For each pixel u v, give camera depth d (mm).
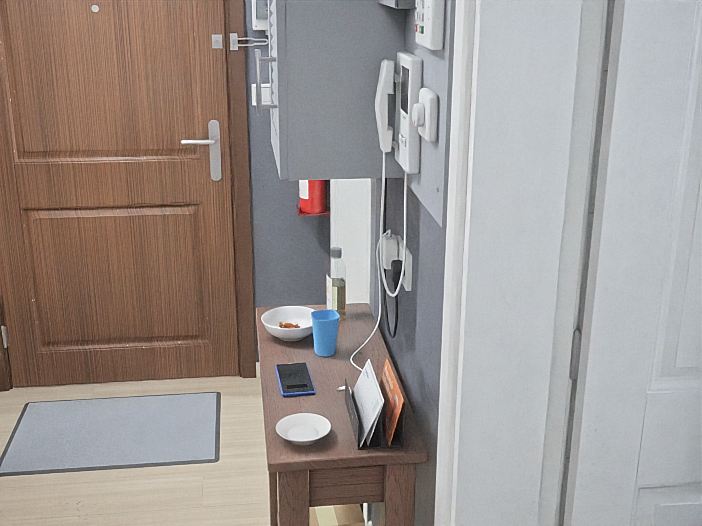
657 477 1586
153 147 3414
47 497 2928
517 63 1339
